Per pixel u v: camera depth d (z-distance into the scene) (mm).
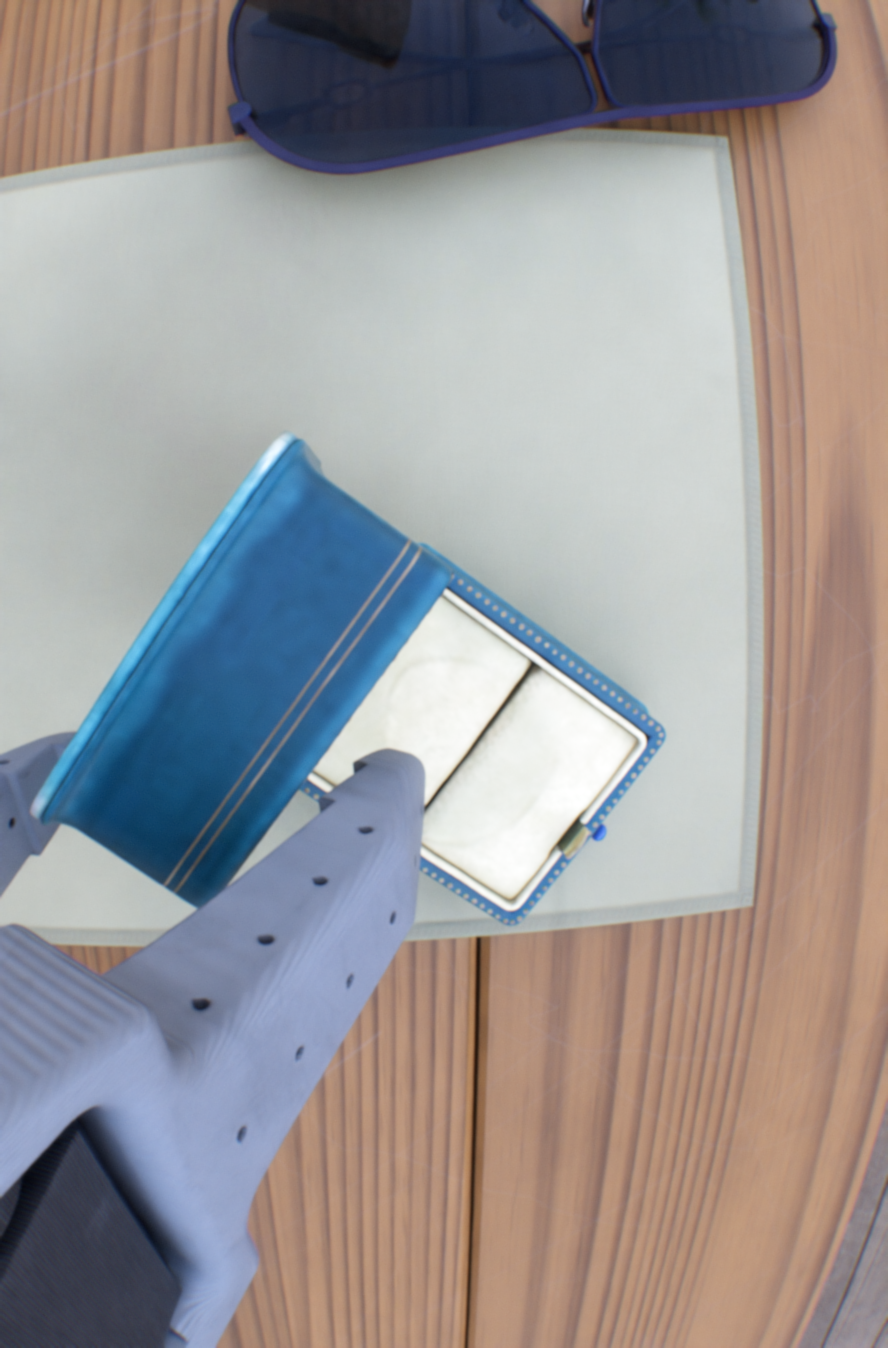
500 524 172
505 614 154
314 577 89
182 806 92
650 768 178
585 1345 204
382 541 89
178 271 164
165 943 72
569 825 158
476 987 198
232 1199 61
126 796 91
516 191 163
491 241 165
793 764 182
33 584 171
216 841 93
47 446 168
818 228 168
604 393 169
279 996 67
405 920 90
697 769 178
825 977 189
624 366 168
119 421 168
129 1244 52
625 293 166
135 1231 53
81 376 166
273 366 167
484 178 163
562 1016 188
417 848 98
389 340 167
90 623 172
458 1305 200
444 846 158
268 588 89
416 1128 191
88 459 168
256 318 166
